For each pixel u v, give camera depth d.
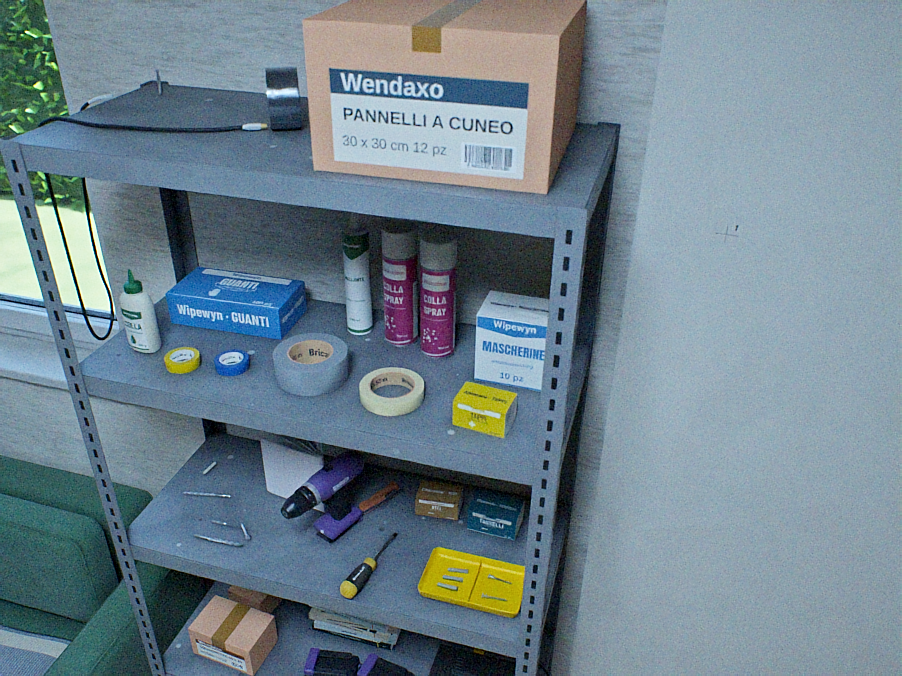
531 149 1.016
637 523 1.633
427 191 1.046
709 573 1.646
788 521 1.524
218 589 2.074
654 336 1.407
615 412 1.511
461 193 1.041
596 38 1.261
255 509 1.732
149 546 1.634
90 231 1.458
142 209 1.690
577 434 1.658
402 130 1.046
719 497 1.542
